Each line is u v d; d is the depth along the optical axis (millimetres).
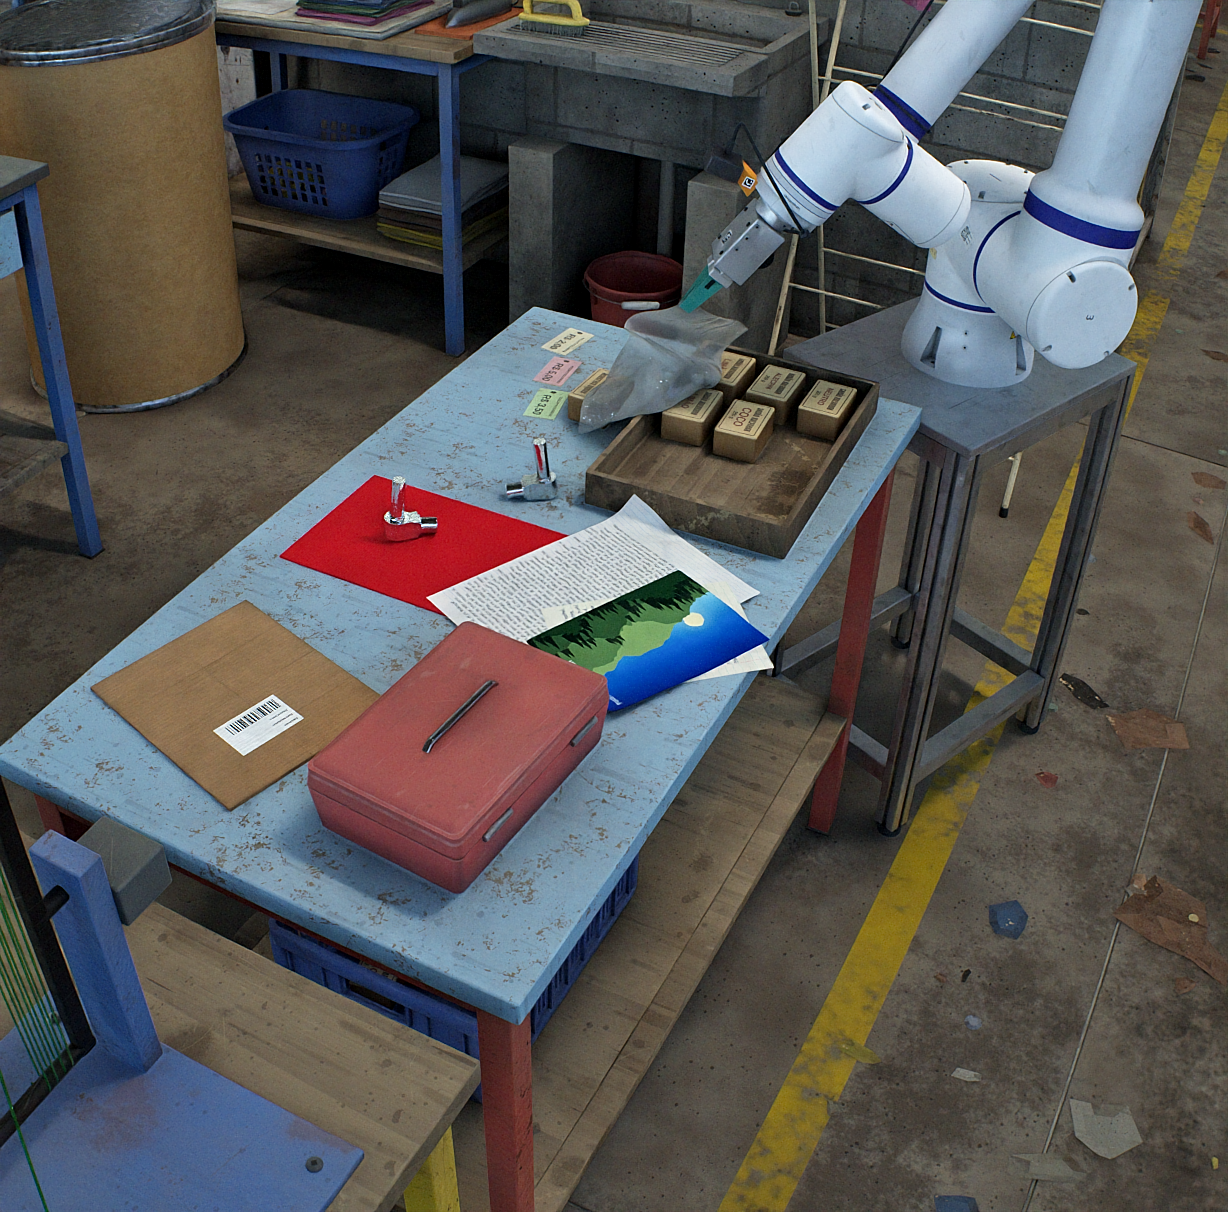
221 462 3226
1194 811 2437
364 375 3555
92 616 2774
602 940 1848
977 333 2019
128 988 1014
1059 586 2399
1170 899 2271
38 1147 1005
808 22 3211
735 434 1773
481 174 3661
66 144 2975
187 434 3320
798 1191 1855
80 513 2859
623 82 3174
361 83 3963
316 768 1247
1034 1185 1863
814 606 2870
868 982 2140
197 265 3302
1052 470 3311
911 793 2335
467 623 1408
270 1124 1039
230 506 3087
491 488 1743
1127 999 2113
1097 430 2210
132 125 2996
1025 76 3129
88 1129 1022
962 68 1732
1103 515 3169
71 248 3131
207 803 1315
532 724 1295
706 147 3177
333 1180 1004
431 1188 1162
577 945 1782
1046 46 3066
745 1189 1857
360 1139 1044
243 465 3218
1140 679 2720
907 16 3177
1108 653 2780
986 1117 1949
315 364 3596
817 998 2116
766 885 2292
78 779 1331
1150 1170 1872
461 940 1202
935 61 1727
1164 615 2884
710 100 3105
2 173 2399
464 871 1220
